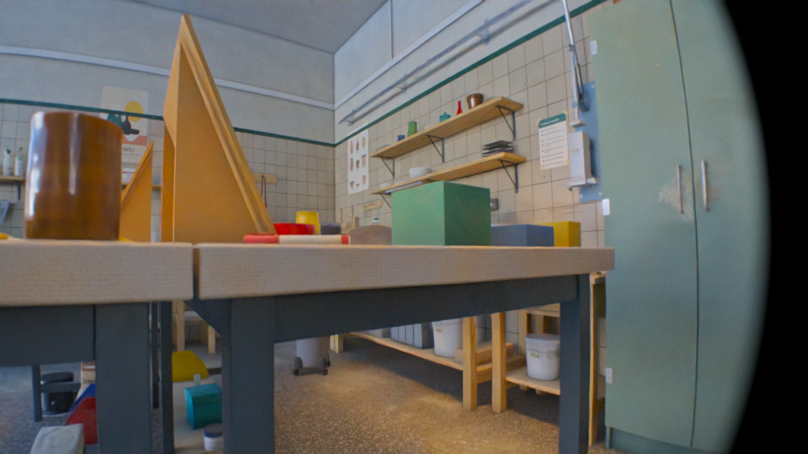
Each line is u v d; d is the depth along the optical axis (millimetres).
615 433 1631
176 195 551
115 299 242
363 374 2997
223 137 597
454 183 467
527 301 535
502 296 505
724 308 1227
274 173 4800
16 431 1736
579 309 610
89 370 1616
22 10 3362
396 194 527
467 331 2247
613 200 1642
